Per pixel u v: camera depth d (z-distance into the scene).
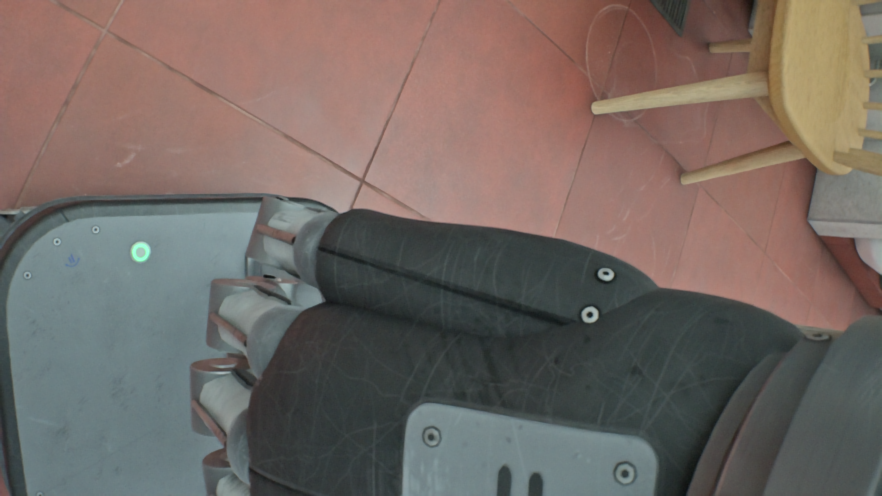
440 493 0.105
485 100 1.256
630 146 1.530
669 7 1.602
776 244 2.033
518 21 1.296
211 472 0.168
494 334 0.111
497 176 1.285
